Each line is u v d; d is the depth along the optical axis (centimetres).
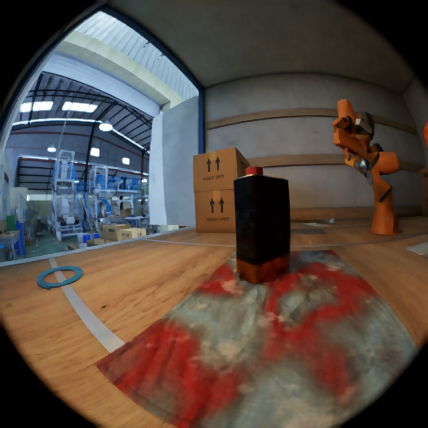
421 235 20.5
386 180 82.2
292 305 17.3
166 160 180.2
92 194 861.0
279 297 20.0
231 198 87.9
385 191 38.8
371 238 40.1
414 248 16.2
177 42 72.0
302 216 118.9
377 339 5.1
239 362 9.3
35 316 5.7
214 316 17.1
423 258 10.0
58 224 428.4
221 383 6.9
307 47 64.2
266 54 88.7
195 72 118.7
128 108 951.2
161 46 70.3
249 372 8.0
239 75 125.9
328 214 109.7
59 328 7.4
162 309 18.4
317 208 114.9
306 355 8.3
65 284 17.9
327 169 109.1
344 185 103.6
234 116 136.3
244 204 26.7
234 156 84.9
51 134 560.6
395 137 67.7
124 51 105.0
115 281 25.3
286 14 31.1
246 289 23.9
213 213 91.8
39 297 10.0
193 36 67.3
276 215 27.0
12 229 90.5
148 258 42.9
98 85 105.9
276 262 27.3
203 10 36.9
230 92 137.6
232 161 85.6
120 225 261.5
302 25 38.2
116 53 90.4
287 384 5.7
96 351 7.5
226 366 8.9
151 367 7.9
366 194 94.3
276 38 64.4
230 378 7.5
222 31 63.1
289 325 13.5
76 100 533.3
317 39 48.3
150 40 59.2
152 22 40.1
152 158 193.8
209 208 92.5
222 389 6.3
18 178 377.2
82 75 76.3
